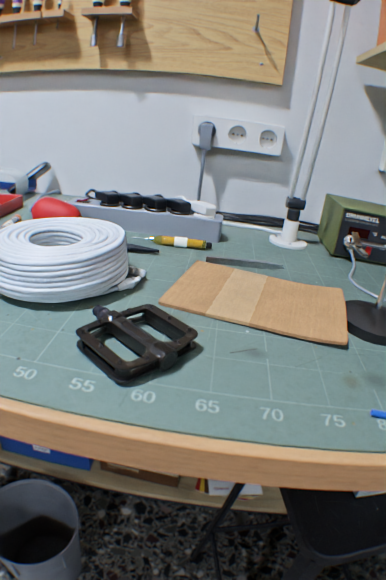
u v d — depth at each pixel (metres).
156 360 0.296
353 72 0.692
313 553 0.396
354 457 0.240
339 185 0.809
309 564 0.401
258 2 0.625
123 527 1.003
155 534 0.995
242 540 1.002
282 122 0.762
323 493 0.480
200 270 0.506
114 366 0.279
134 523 1.021
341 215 0.606
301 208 0.646
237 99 0.750
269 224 0.775
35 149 0.838
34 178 0.819
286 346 0.365
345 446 0.250
